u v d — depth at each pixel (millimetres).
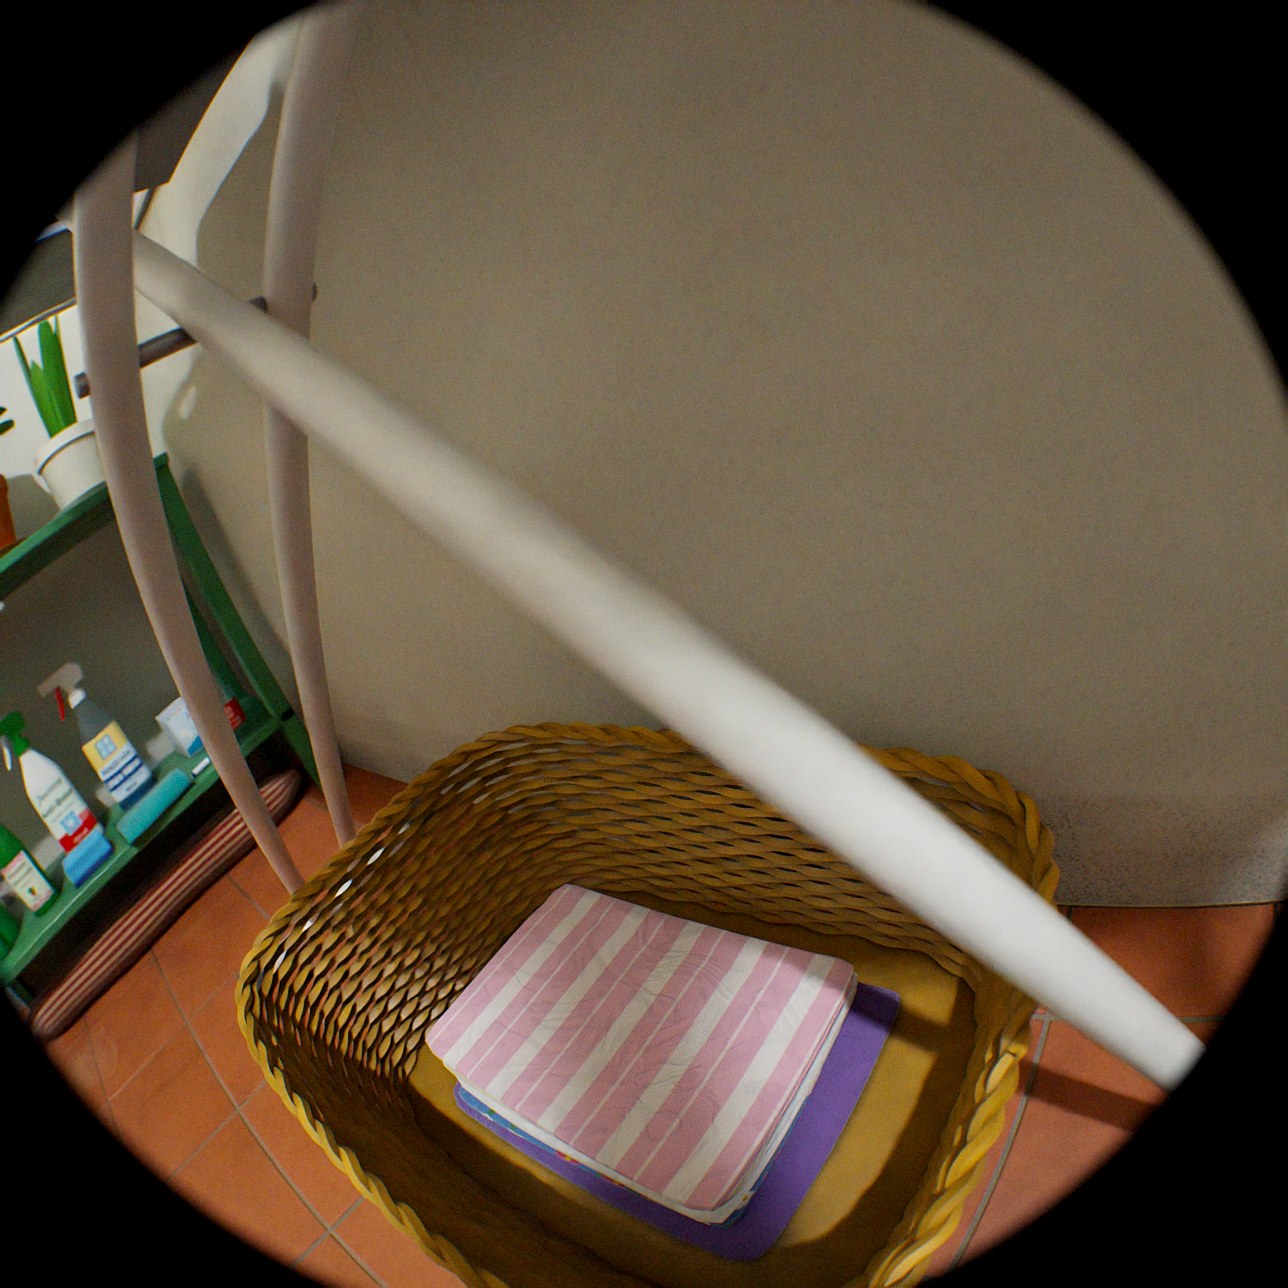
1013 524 271
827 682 391
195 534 767
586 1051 327
